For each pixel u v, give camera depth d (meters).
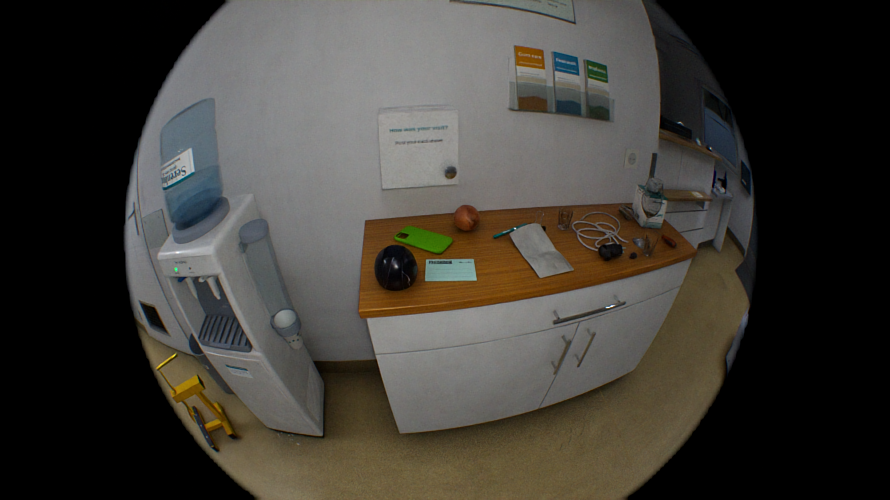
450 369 0.826
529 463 0.932
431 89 0.823
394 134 0.743
